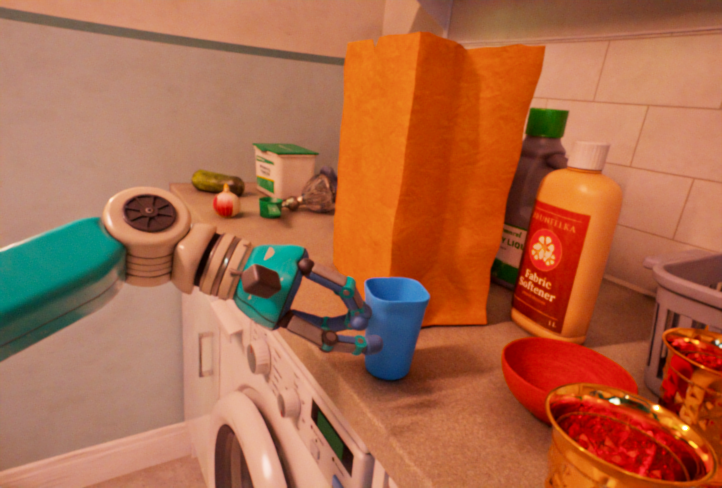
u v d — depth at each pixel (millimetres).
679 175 796
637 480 277
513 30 1061
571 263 600
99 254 385
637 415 343
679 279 505
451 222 625
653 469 336
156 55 1216
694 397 411
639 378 588
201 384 1286
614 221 588
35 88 1129
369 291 505
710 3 758
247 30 1295
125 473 1537
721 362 455
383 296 551
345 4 1398
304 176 1256
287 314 429
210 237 431
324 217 1138
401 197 574
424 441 447
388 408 487
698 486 430
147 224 407
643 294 848
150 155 1281
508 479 415
